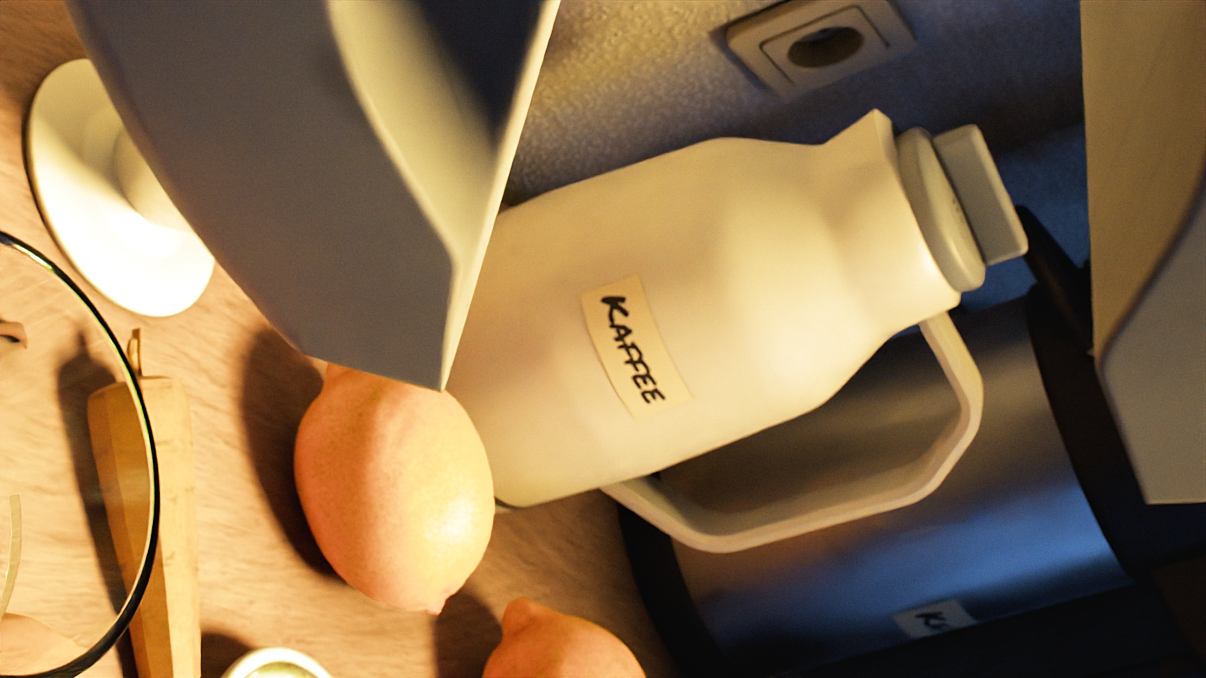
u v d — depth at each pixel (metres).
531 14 0.126
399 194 0.104
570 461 0.730
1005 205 0.700
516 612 0.700
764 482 0.877
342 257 0.114
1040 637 2.079
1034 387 0.826
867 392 0.876
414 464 0.613
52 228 0.573
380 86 0.098
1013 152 1.012
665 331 0.694
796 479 0.869
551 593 0.803
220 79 0.098
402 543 0.608
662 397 0.703
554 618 0.696
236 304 0.659
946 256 0.682
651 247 0.701
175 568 0.531
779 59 0.858
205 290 0.644
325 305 0.121
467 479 0.623
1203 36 0.086
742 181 0.705
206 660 0.564
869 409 0.867
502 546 0.778
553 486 0.748
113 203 0.594
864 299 0.690
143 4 0.093
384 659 0.657
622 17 0.825
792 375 0.696
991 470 0.825
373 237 0.110
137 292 0.597
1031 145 1.008
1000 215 0.701
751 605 0.876
